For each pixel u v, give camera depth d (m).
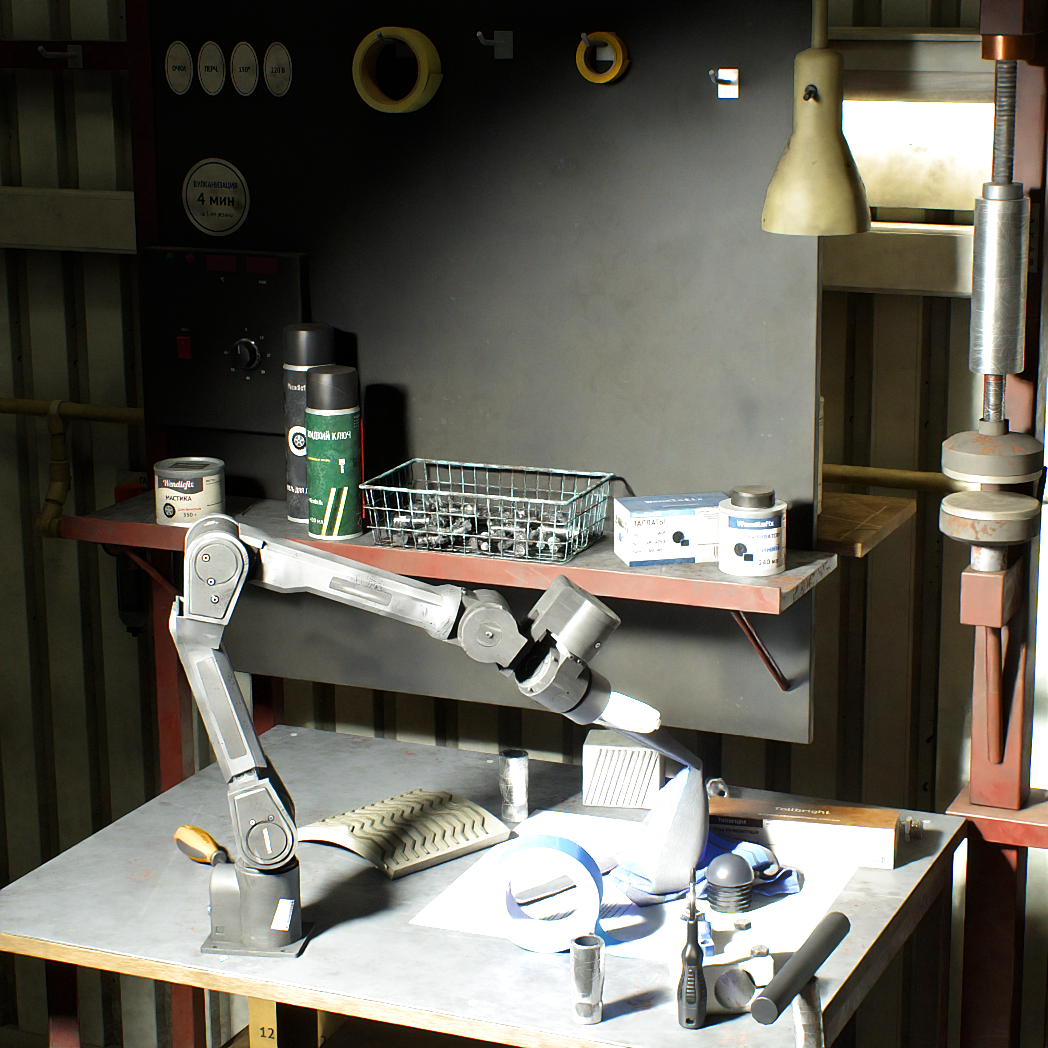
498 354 3.005
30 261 3.677
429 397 3.056
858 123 3.107
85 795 3.858
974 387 3.141
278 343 3.100
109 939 2.506
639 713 2.473
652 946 2.477
